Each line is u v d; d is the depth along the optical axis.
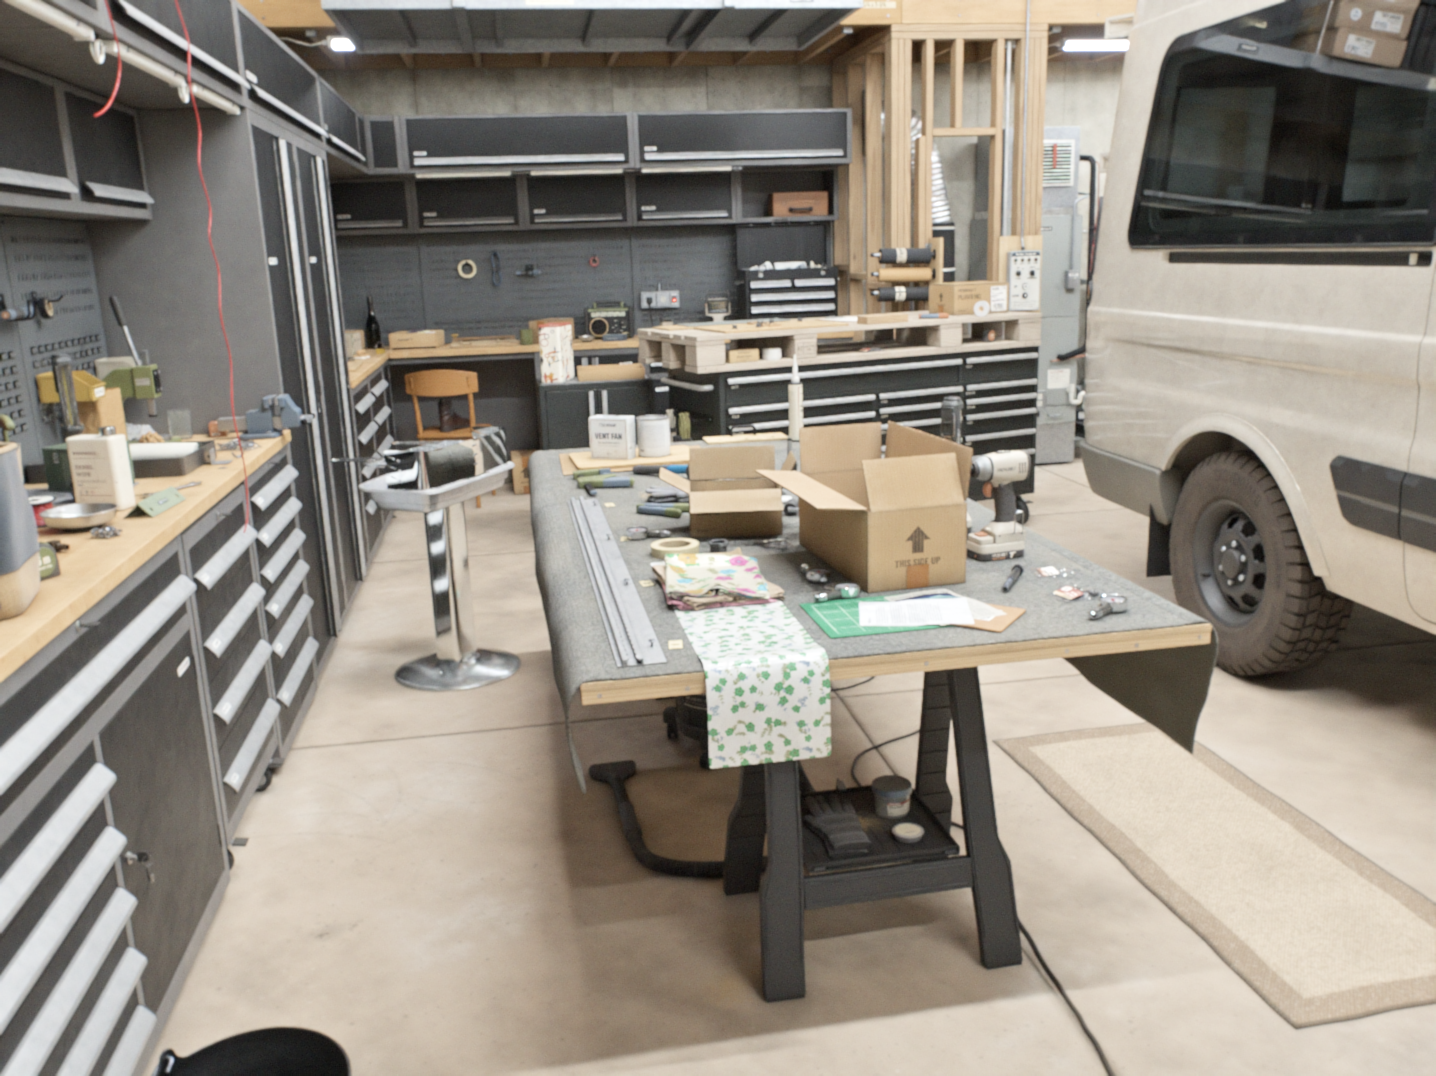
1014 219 6.884
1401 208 3.164
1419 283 3.090
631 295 7.784
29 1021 1.777
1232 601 4.196
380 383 6.624
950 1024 2.338
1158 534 4.570
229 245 3.819
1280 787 3.281
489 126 6.917
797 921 2.435
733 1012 2.397
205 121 3.724
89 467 2.729
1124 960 2.525
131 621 2.345
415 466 3.964
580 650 2.149
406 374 7.727
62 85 3.074
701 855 3.021
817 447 2.812
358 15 5.428
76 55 2.734
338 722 3.969
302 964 2.611
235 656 3.118
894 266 6.793
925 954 2.570
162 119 3.703
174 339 3.857
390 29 5.786
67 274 3.542
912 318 6.007
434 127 6.869
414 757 3.671
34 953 1.771
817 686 2.057
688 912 2.764
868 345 6.115
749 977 2.510
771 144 7.204
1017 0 6.561
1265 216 3.737
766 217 7.620
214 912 2.759
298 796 3.431
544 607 2.779
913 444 2.698
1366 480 3.302
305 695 3.986
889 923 2.691
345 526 5.091
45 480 3.134
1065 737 3.642
